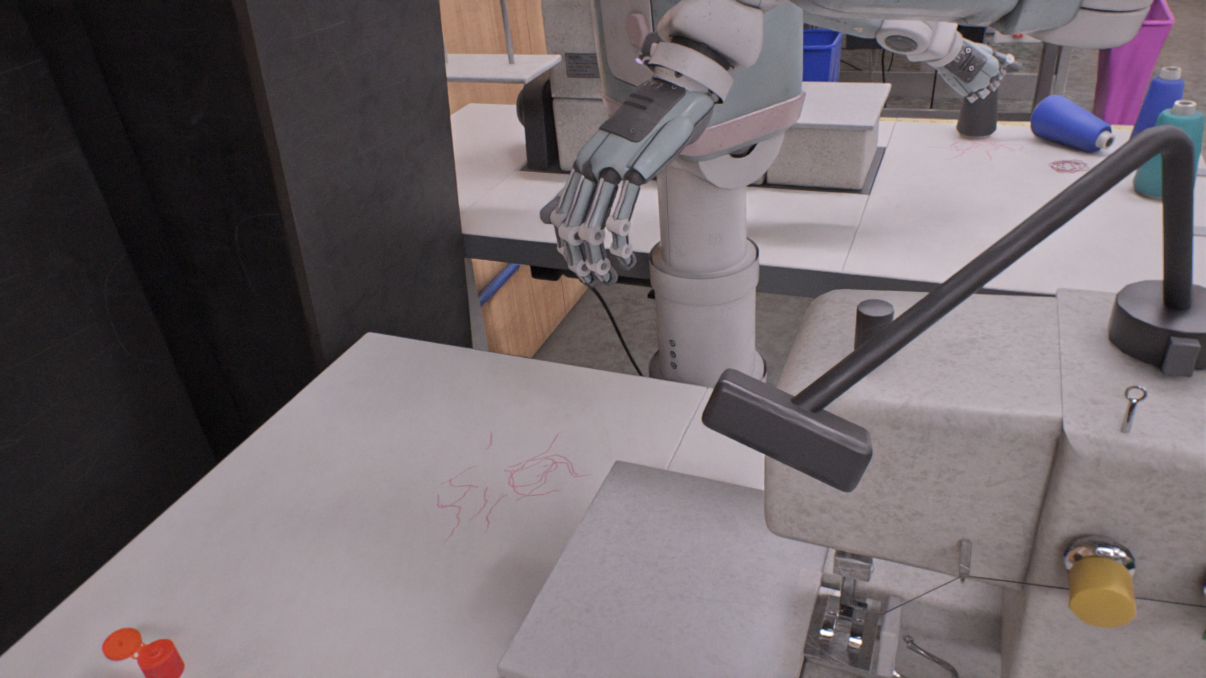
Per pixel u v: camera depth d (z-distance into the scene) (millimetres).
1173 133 302
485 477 740
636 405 805
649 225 1134
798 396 314
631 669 454
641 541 531
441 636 602
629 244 431
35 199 908
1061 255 962
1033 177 1141
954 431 344
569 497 708
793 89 770
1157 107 1125
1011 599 409
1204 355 339
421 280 1091
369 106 914
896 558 391
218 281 1173
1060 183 1118
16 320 906
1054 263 949
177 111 1032
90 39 1026
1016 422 334
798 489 393
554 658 465
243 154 1026
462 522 696
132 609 652
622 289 2544
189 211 1120
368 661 590
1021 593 375
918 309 309
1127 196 1068
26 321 916
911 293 425
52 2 983
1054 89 2682
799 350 404
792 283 1011
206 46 960
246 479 770
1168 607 336
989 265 306
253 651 607
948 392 353
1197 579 325
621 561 519
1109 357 356
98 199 973
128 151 1095
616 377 847
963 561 360
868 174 1206
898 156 1247
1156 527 320
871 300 384
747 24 416
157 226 1149
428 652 591
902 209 1100
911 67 4086
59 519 982
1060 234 1003
